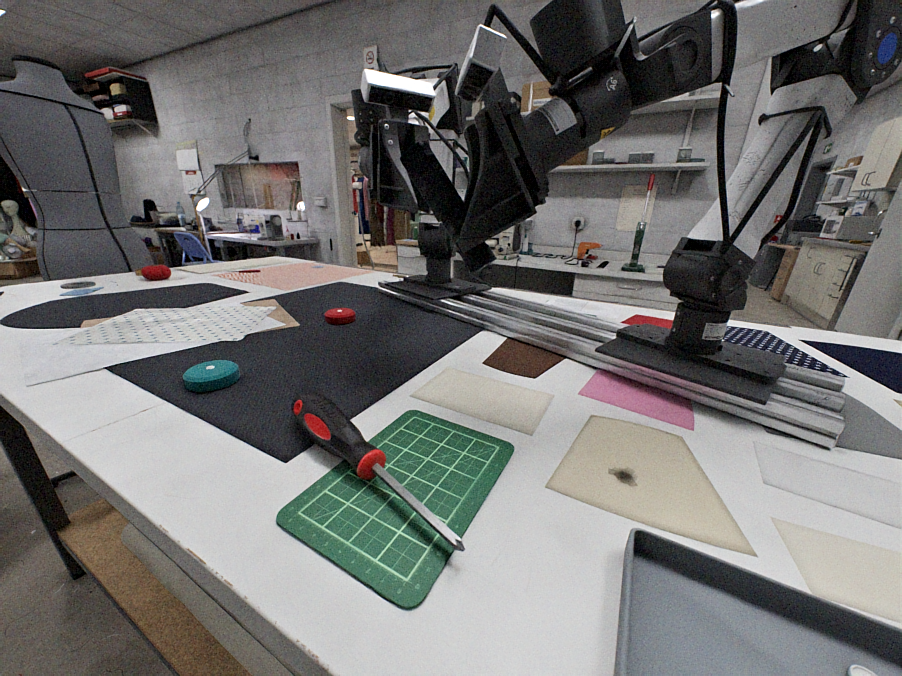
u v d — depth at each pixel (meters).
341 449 0.304
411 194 0.423
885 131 3.824
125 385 0.440
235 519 0.260
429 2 2.677
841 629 0.196
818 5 0.344
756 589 0.212
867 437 0.382
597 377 0.503
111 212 1.265
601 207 2.544
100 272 1.221
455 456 0.329
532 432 0.372
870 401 0.461
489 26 0.319
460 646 0.189
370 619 0.200
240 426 0.365
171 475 0.299
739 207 0.417
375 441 0.346
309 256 3.965
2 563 1.124
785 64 0.418
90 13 3.392
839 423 0.351
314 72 3.354
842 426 0.349
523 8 2.403
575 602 0.212
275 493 0.284
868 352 0.634
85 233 1.191
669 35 0.308
